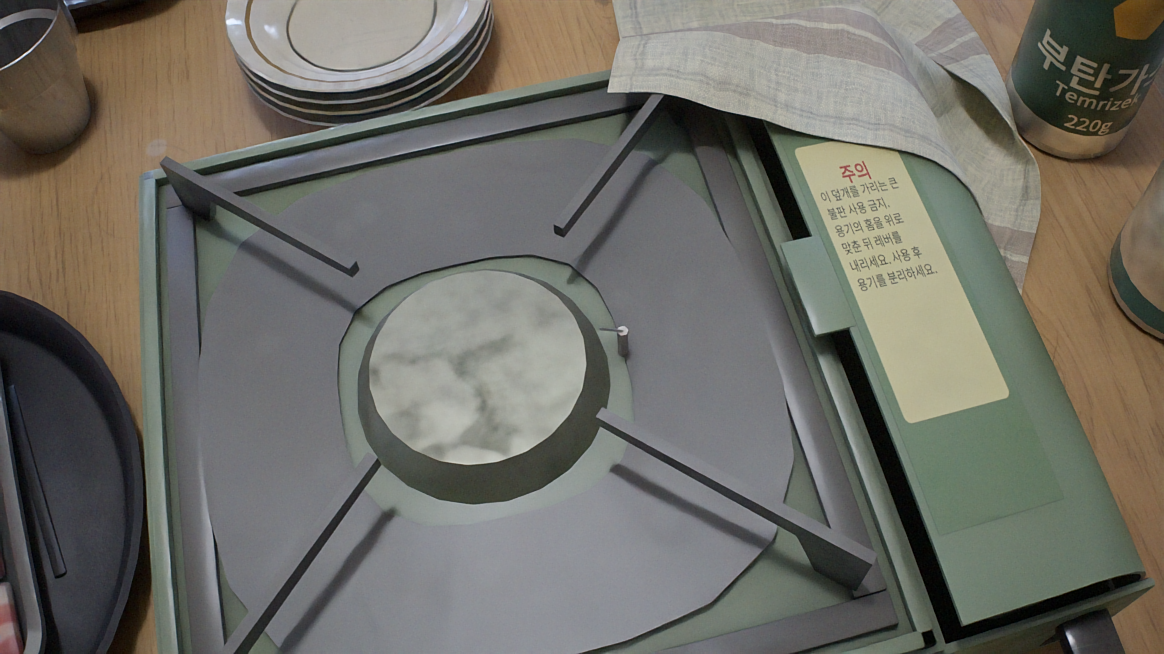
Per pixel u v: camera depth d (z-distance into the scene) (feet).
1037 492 1.157
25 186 1.785
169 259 1.402
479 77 1.864
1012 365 1.239
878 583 1.162
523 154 1.470
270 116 1.838
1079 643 1.160
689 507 1.221
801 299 1.290
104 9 1.953
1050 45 1.591
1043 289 1.621
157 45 1.940
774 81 1.436
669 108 1.432
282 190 1.469
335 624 1.159
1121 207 1.694
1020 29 1.896
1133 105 1.633
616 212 1.424
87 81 1.904
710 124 1.486
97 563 1.423
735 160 1.470
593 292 1.372
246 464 1.257
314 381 1.314
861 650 1.122
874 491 1.212
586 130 1.503
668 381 1.301
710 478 1.129
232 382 1.312
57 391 1.559
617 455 1.262
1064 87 1.617
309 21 1.805
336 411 1.294
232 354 1.331
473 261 1.397
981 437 1.193
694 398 1.289
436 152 1.492
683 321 1.341
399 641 1.149
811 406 1.271
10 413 1.523
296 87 1.652
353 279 1.386
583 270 1.383
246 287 1.379
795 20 1.505
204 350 1.331
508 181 1.452
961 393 1.221
